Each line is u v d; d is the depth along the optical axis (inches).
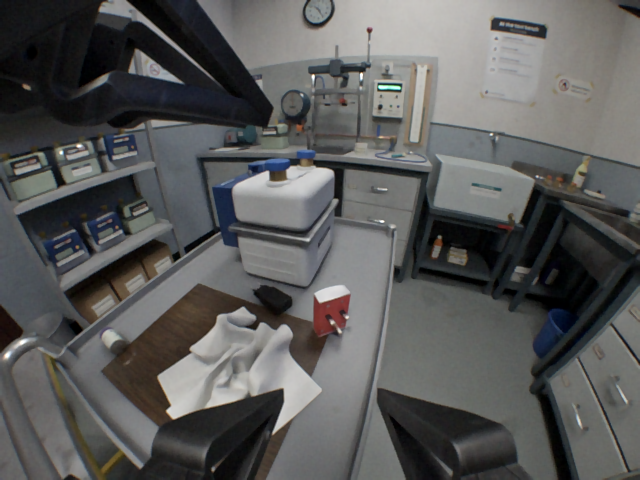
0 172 23.48
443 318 51.19
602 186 37.56
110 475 20.23
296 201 12.60
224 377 8.50
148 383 9.03
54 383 9.52
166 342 11.36
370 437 29.47
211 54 2.20
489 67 45.16
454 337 45.82
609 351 17.77
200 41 2.01
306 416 8.48
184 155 66.21
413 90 55.16
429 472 2.39
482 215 48.53
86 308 36.69
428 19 45.15
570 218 32.95
